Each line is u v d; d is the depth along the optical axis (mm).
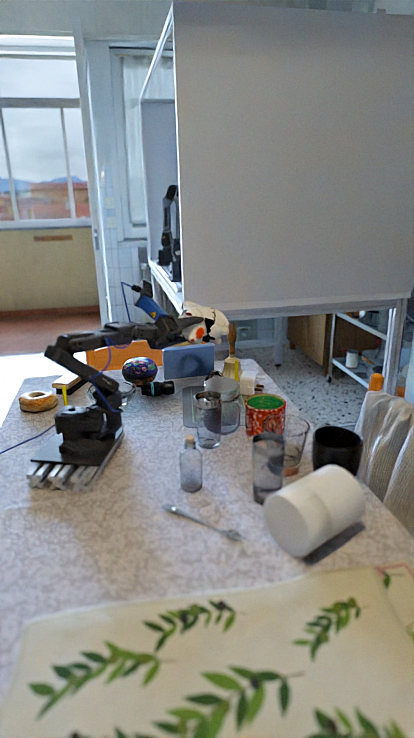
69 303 5444
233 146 1627
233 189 1676
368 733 427
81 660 499
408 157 1769
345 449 730
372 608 556
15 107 4720
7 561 656
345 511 652
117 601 587
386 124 1710
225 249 1743
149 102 2862
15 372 3609
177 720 442
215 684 474
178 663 497
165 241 2638
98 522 732
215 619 544
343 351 3166
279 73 1579
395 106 1695
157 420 1067
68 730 432
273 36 1537
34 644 521
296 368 3558
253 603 562
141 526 721
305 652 506
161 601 567
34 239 5125
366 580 591
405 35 1620
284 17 1525
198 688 471
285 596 571
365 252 1862
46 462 844
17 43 3150
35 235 5128
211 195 1667
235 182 1669
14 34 3002
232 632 529
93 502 781
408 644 509
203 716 445
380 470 1008
